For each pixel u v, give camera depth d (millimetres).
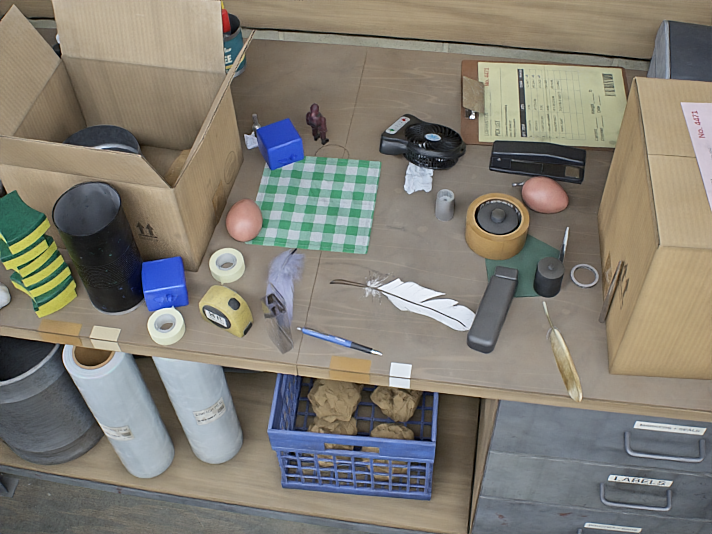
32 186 1334
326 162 1551
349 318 1352
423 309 1355
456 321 1339
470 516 1893
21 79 1376
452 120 1606
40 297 1331
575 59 1771
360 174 1531
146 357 2156
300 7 1736
